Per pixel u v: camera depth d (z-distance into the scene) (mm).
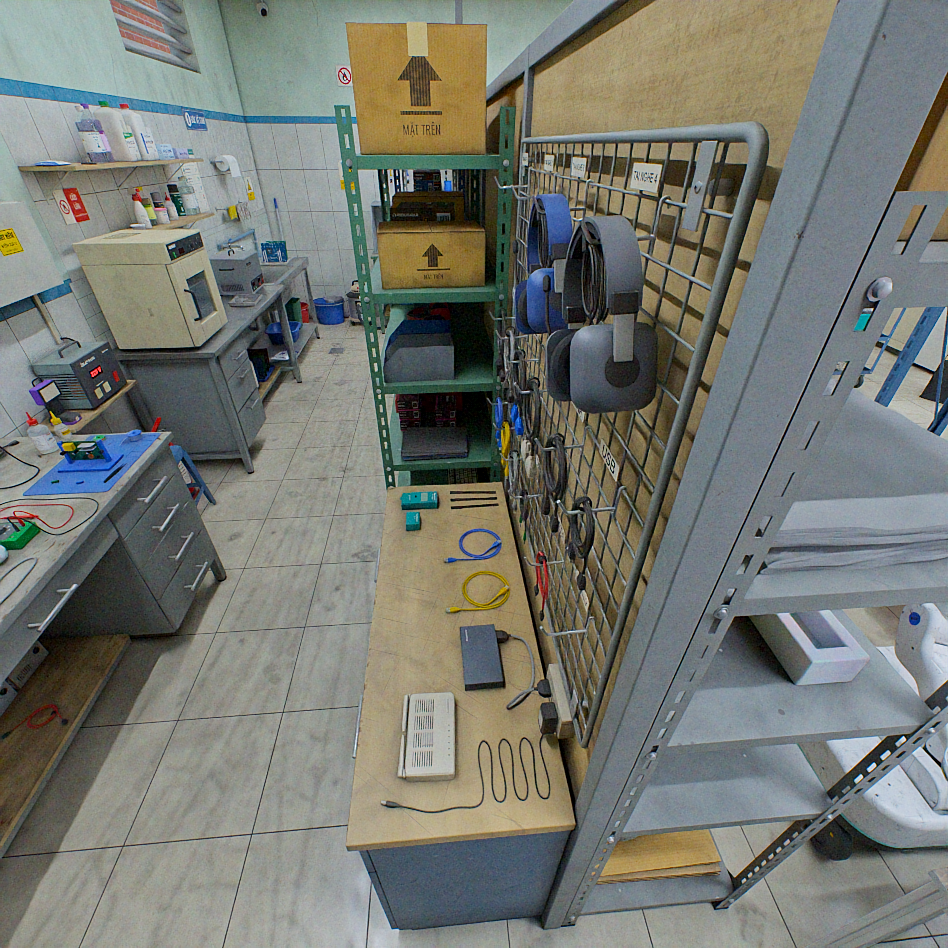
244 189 4679
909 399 4099
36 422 1739
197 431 2986
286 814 1551
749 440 372
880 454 608
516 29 4539
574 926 1330
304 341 4754
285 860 1451
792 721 735
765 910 1358
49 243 2269
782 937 1312
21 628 1230
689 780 990
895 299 318
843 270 299
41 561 1327
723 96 377
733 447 375
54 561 1329
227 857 1457
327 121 4833
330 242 5486
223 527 2712
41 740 1576
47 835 1502
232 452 3085
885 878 1418
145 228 2823
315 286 5755
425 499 1627
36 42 2247
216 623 2168
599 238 434
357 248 1310
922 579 529
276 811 1558
